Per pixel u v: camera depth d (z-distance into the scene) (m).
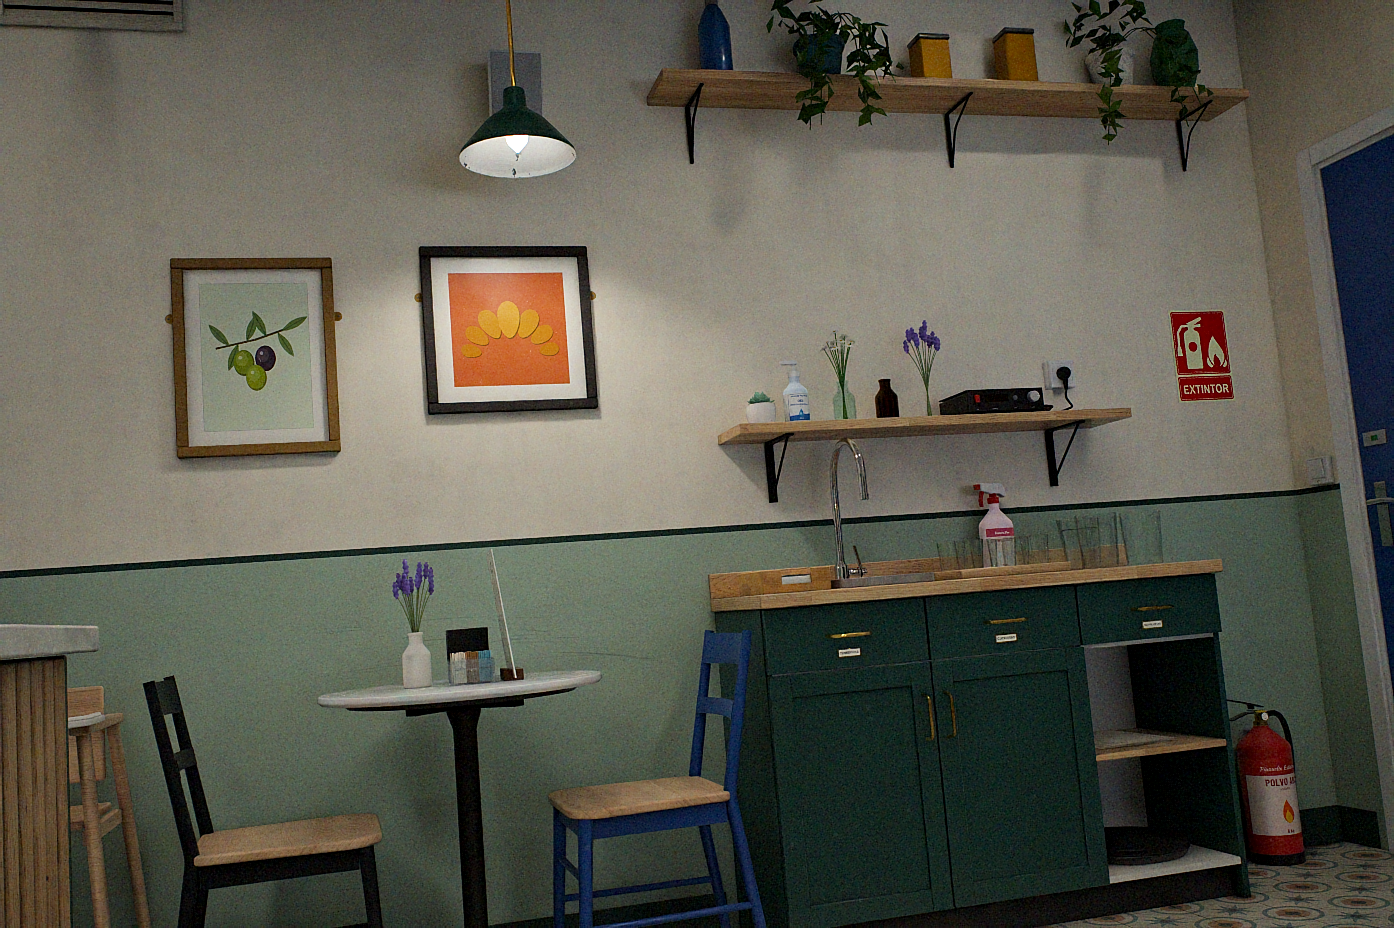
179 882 3.069
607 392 3.497
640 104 3.630
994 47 3.874
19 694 1.242
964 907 3.172
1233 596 3.926
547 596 3.384
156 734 2.568
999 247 3.870
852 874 3.054
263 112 3.354
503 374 3.421
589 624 3.403
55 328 3.156
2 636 1.066
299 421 3.270
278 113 3.364
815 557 3.591
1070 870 3.194
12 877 1.182
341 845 2.611
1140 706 3.744
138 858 2.956
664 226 3.601
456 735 2.876
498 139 3.174
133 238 3.230
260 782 3.144
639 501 3.481
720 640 3.160
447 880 3.228
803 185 3.729
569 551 3.414
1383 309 3.658
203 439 3.204
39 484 3.102
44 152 3.202
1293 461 4.038
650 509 3.486
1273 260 4.082
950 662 3.182
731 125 3.694
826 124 3.773
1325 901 3.243
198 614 3.157
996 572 3.303
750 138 3.704
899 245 3.784
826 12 3.655
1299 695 3.941
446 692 2.592
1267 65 4.066
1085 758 3.243
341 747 3.203
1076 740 3.243
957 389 3.773
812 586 3.166
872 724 3.116
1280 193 4.037
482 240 3.461
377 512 3.299
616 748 3.380
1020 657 3.233
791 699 3.064
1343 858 3.683
